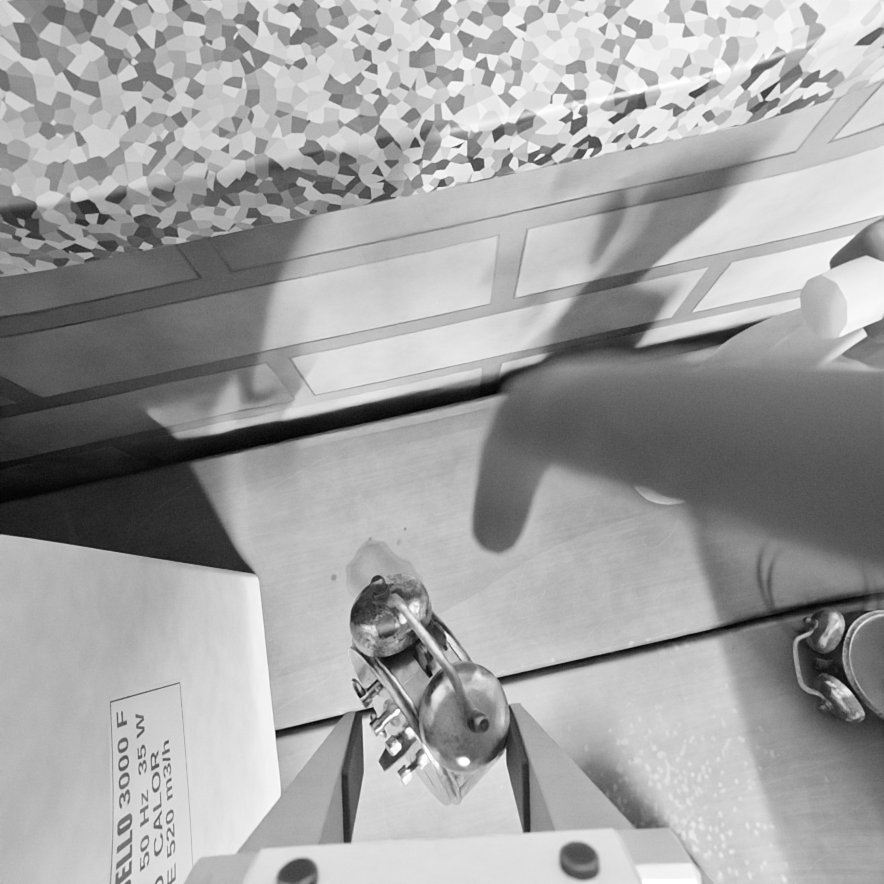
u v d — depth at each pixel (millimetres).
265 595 378
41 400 325
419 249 266
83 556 199
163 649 241
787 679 361
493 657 367
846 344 180
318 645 371
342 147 155
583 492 388
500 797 351
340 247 253
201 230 171
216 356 320
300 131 156
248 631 342
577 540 381
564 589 375
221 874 106
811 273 386
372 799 352
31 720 165
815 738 354
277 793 343
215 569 312
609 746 355
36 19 164
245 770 302
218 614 303
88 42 163
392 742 181
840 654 345
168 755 230
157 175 154
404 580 173
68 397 328
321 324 311
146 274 242
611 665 365
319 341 328
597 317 378
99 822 186
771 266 363
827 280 148
